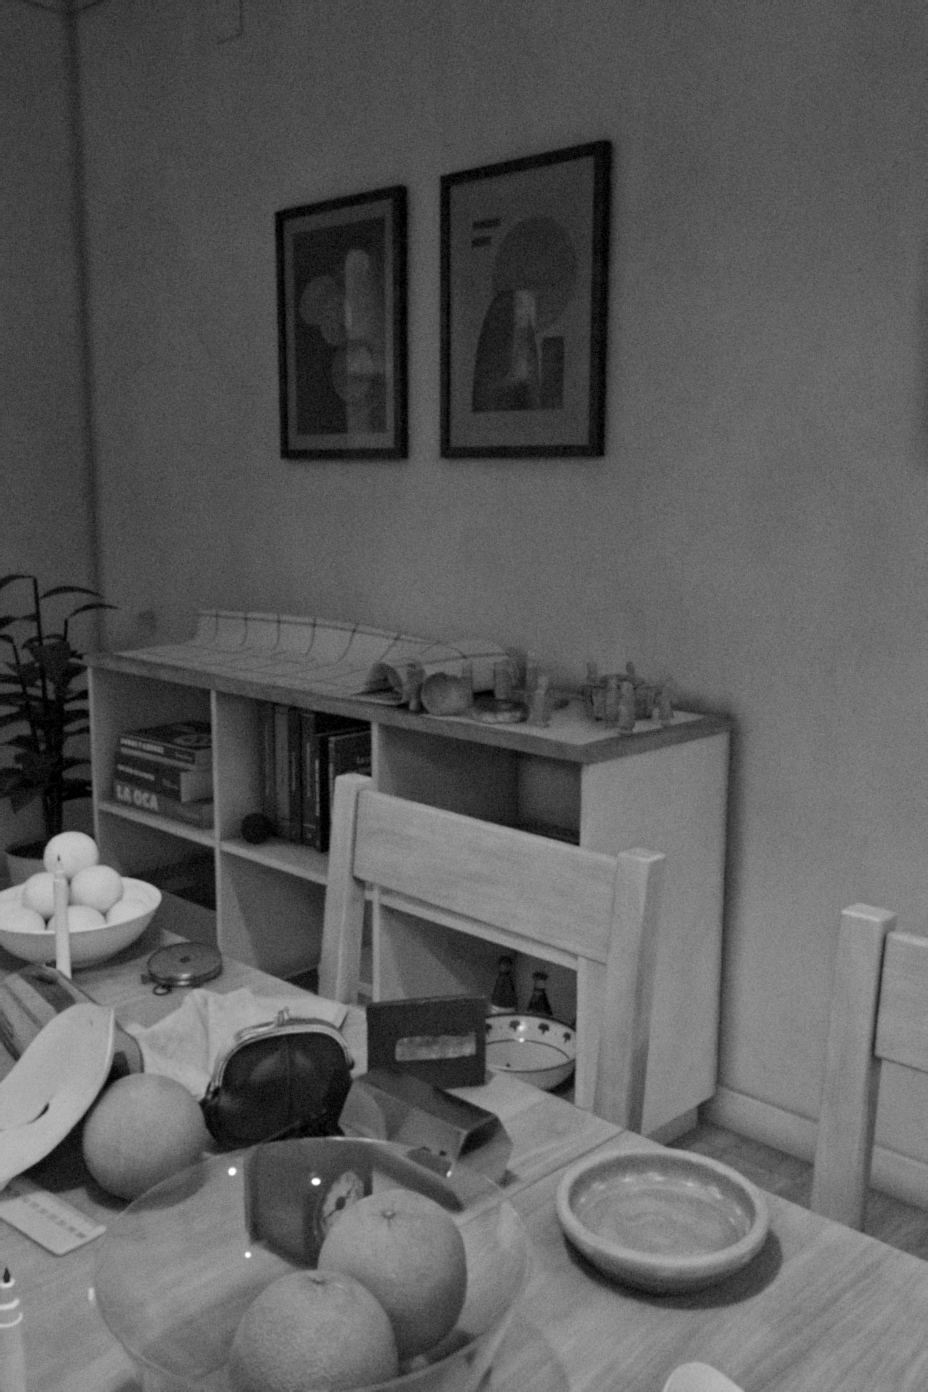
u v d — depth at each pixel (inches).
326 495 120.22
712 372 90.24
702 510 92.09
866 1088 36.14
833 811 87.70
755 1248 28.95
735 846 93.47
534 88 98.11
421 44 105.51
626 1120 41.95
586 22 94.19
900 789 84.17
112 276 140.43
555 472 100.98
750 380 88.26
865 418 82.89
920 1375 26.45
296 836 109.44
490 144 101.70
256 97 120.45
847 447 83.96
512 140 100.14
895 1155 87.11
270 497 126.02
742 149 86.73
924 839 83.44
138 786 119.84
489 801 104.11
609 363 96.21
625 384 95.43
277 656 116.15
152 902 49.91
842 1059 36.44
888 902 85.70
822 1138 36.87
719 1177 31.87
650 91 91.13
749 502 89.39
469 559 108.48
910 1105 86.36
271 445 124.97
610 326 95.77
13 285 138.57
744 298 87.87
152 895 50.23
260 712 110.92
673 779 87.60
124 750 121.34
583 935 43.20
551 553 102.21
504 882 45.79
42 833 148.65
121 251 138.68
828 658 86.62
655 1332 27.64
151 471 139.71
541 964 106.98
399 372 110.29
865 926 35.94
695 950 92.15
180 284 132.08
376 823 50.73
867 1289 29.17
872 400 82.43
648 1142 35.42
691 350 91.20
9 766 144.77
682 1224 30.98
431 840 48.48
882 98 79.84
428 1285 24.62
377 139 110.22
